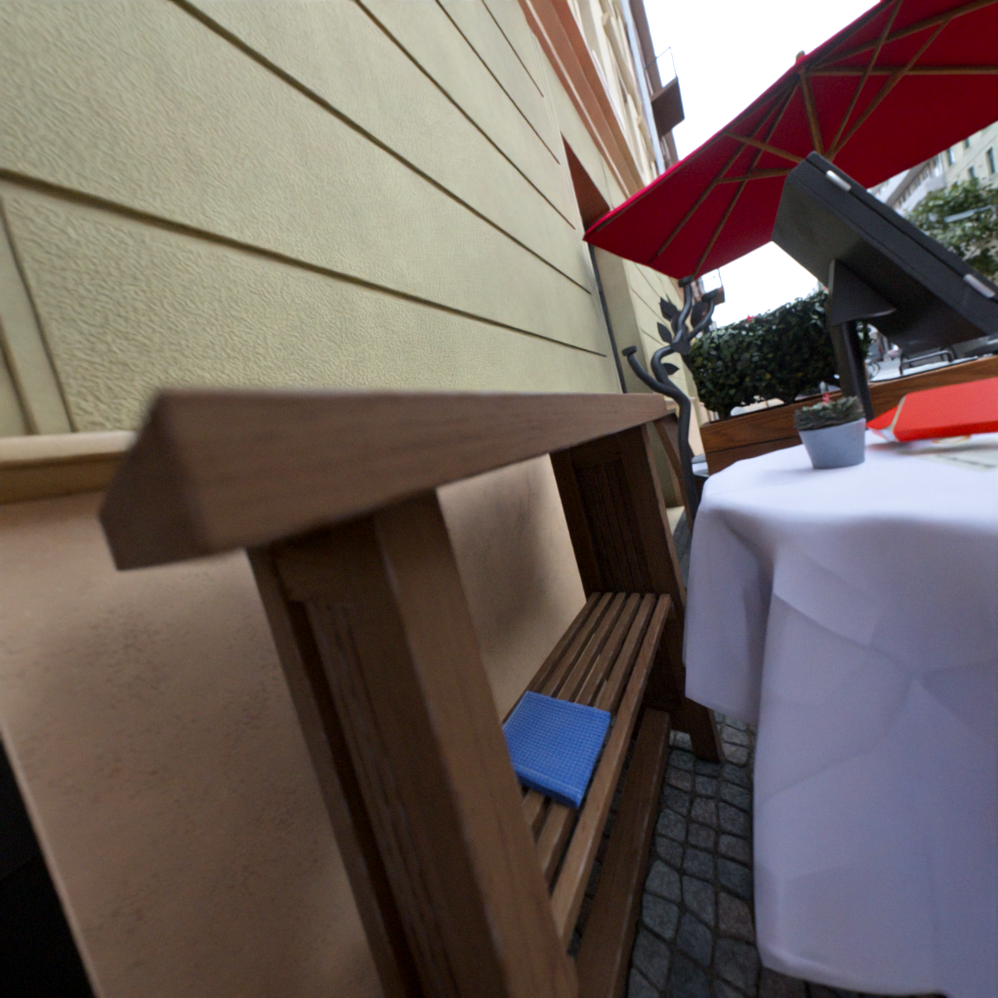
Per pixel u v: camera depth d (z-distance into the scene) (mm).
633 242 2253
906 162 2162
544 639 959
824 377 1074
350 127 769
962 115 1941
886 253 629
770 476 532
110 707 336
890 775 324
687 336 1683
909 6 1486
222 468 116
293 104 652
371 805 341
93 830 316
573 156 2380
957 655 286
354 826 342
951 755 317
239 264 527
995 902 321
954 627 279
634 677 592
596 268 3152
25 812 428
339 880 465
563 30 2263
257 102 595
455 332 928
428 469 190
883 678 314
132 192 440
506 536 903
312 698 333
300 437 138
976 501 273
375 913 347
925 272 608
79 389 375
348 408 157
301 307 594
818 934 351
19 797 427
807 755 339
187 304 466
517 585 903
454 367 898
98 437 330
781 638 346
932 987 393
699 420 6857
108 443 335
